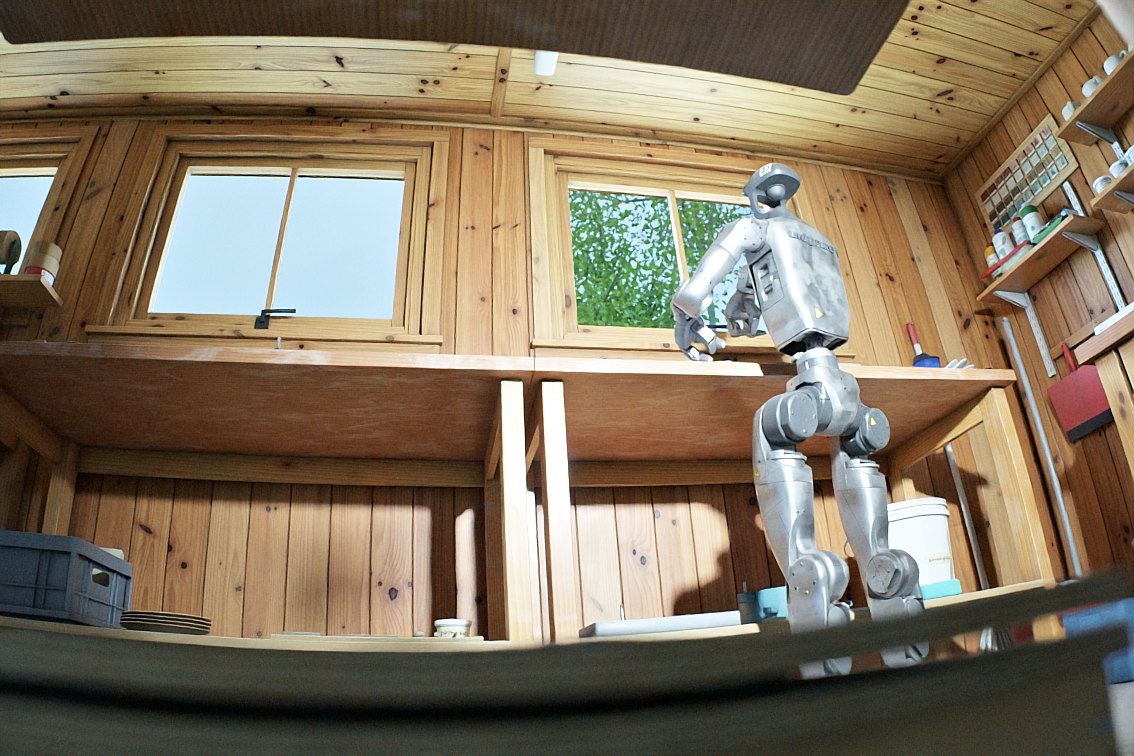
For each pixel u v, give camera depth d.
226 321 2.038
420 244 2.275
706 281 1.437
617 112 2.553
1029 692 0.151
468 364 1.417
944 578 1.613
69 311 1.877
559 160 2.565
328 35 0.557
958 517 2.209
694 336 1.721
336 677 0.117
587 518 1.958
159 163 2.193
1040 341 2.398
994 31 2.166
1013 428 1.698
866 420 1.395
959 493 2.185
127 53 1.995
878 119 2.622
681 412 1.712
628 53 0.610
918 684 0.144
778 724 0.134
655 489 2.040
